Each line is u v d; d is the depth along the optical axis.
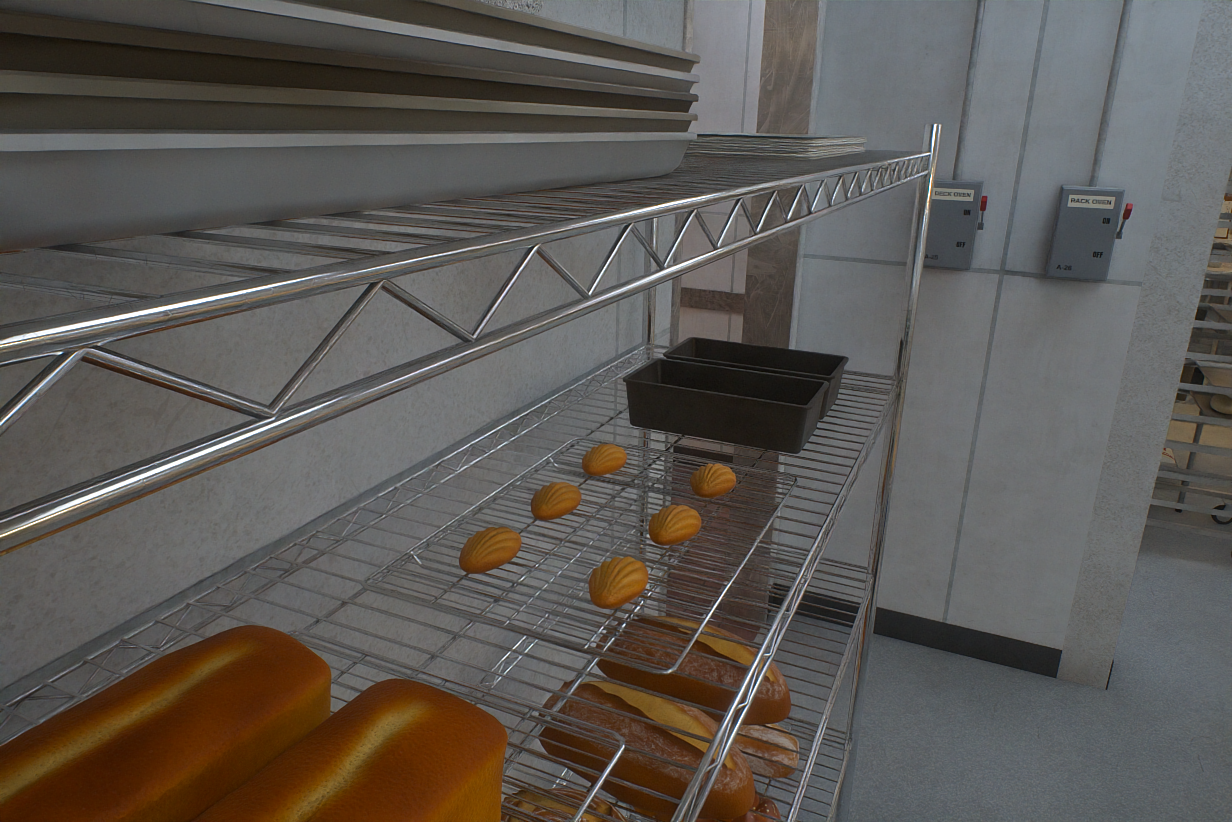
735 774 0.961
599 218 0.285
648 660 1.142
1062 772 2.492
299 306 0.827
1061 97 2.451
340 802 0.383
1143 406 2.586
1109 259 2.437
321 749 0.416
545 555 0.812
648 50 0.425
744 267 4.207
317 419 0.177
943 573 2.987
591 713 1.011
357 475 0.943
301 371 0.173
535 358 1.275
